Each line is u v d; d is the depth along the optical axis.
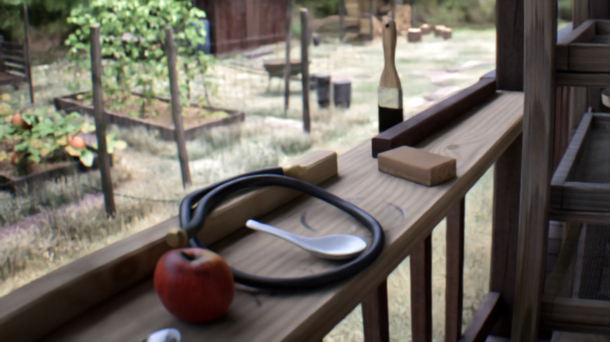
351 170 0.858
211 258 0.426
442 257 3.729
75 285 0.391
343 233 0.626
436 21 25.452
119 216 3.921
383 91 1.051
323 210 0.694
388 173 0.840
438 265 3.626
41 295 0.365
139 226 3.907
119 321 0.393
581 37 0.970
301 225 0.644
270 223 0.644
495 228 1.492
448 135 1.058
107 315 0.399
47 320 0.365
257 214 0.651
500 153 1.023
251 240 0.592
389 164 0.836
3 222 3.649
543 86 0.781
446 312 1.263
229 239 0.589
